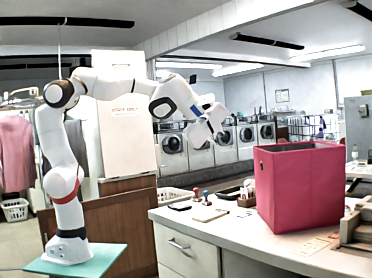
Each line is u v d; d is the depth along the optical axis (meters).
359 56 9.118
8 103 2.483
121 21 5.190
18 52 5.772
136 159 2.547
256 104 13.060
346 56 9.389
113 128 2.457
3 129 2.399
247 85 13.361
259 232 1.075
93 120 3.483
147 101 2.641
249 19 4.354
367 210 0.851
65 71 9.472
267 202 1.107
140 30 5.970
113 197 2.382
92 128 3.531
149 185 2.640
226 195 1.541
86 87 1.169
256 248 0.944
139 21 5.391
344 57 9.588
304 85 11.072
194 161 6.622
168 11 4.989
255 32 6.326
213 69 11.339
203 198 1.632
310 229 1.034
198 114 1.182
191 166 6.578
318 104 10.677
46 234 2.038
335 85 9.988
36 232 3.938
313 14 5.056
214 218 1.277
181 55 7.581
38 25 4.827
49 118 1.179
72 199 1.181
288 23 5.667
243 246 0.988
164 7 4.779
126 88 1.259
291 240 0.965
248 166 7.341
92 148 3.590
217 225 1.197
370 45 7.530
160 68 10.250
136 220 2.509
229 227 1.161
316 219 1.031
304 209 1.029
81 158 2.697
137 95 2.593
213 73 12.367
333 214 1.030
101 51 2.440
